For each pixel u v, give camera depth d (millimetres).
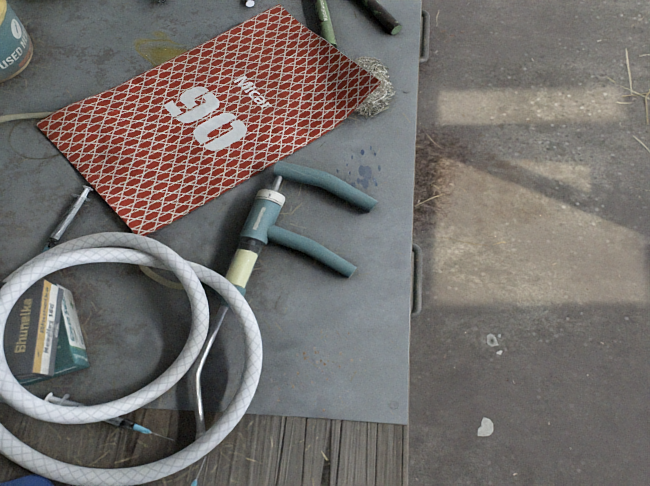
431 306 1526
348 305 648
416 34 804
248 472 581
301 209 695
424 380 1450
